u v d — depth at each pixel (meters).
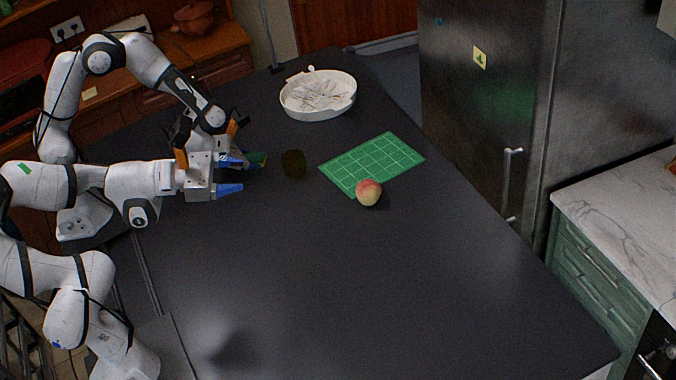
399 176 1.952
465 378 1.575
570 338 1.650
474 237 1.822
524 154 1.789
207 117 1.652
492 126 1.865
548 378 1.585
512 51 1.558
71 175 1.179
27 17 2.037
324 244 1.790
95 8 2.225
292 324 1.640
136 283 1.699
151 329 1.585
